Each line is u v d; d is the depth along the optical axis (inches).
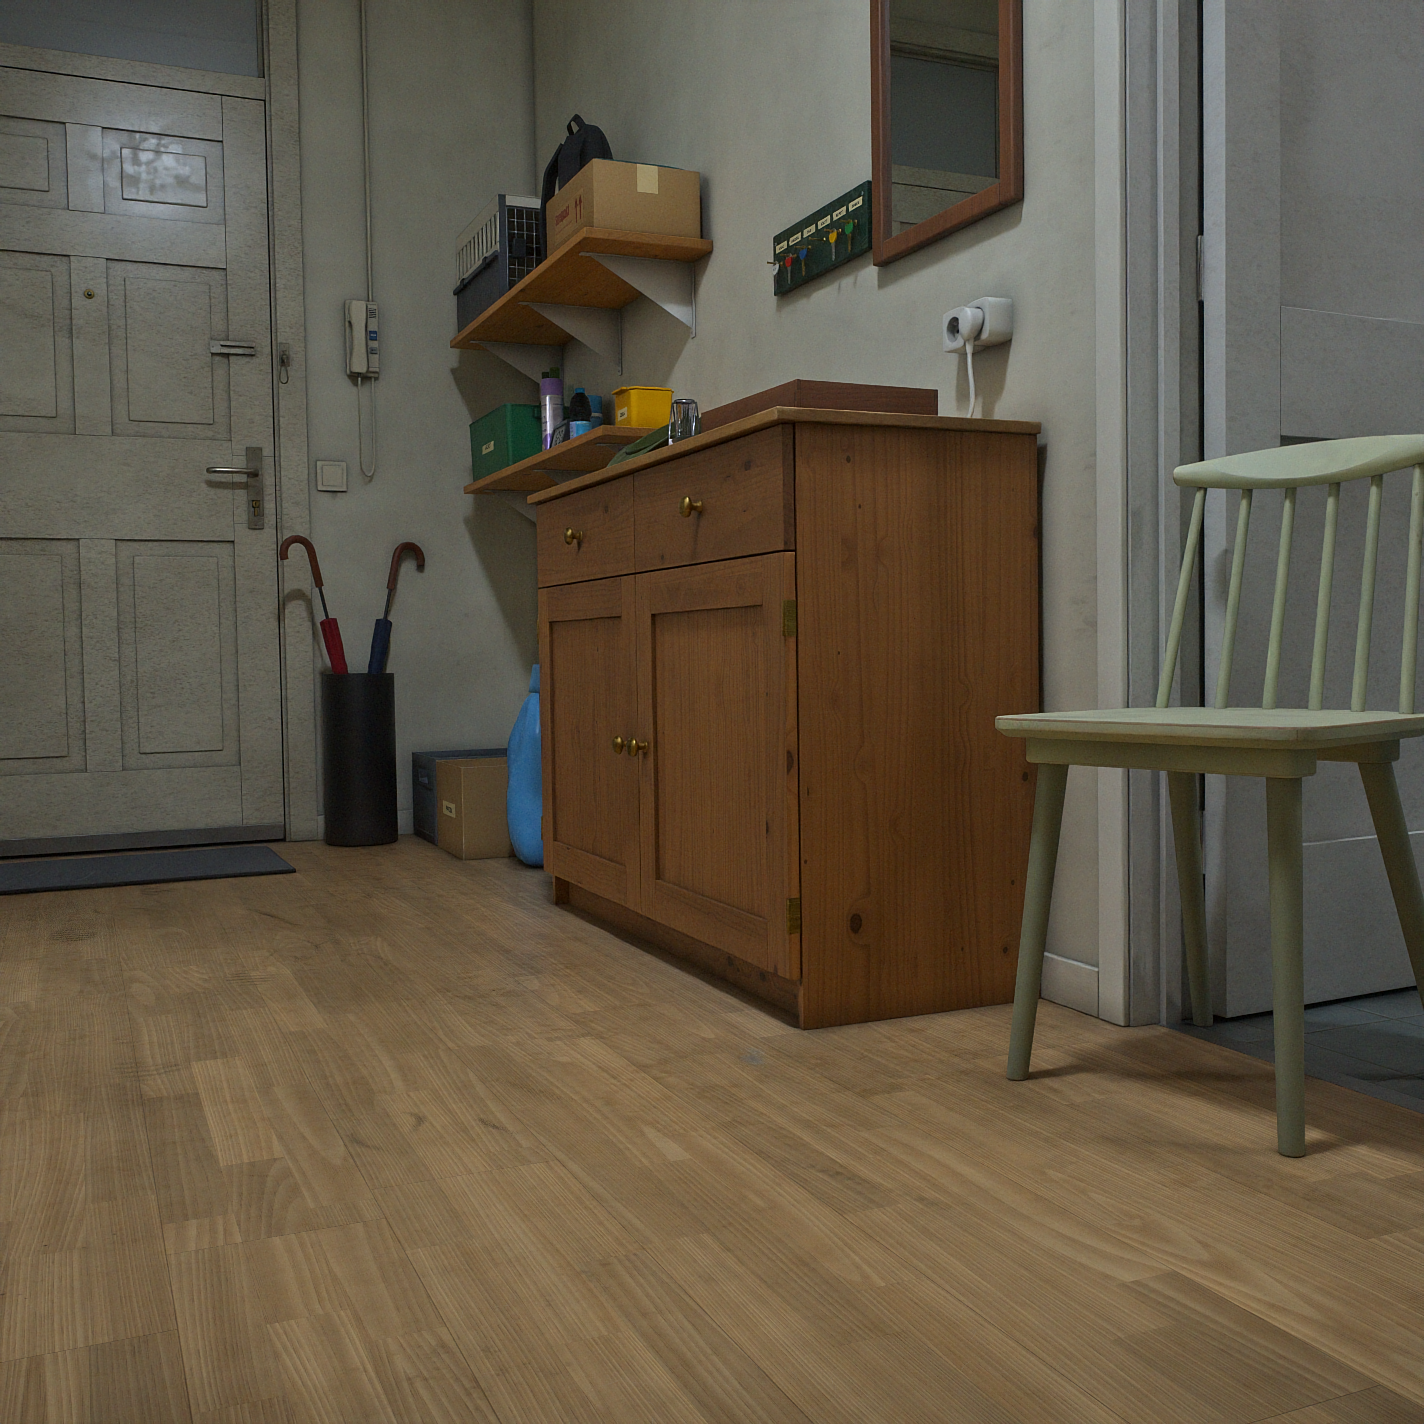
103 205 155.88
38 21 154.45
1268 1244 50.76
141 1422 40.11
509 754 143.88
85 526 156.13
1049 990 85.70
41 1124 65.99
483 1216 54.39
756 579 82.00
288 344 163.28
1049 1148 60.77
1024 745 85.33
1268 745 59.11
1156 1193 55.62
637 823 100.62
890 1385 41.48
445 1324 45.68
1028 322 86.37
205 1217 54.72
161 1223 54.21
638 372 145.22
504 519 174.47
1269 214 79.79
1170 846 79.79
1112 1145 61.01
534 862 141.00
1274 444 80.46
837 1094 68.57
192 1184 58.17
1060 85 82.95
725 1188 56.84
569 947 103.66
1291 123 81.10
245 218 161.68
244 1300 47.61
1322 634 71.49
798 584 79.11
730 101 123.52
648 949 102.53
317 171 164.61
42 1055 77.51
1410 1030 78.19
